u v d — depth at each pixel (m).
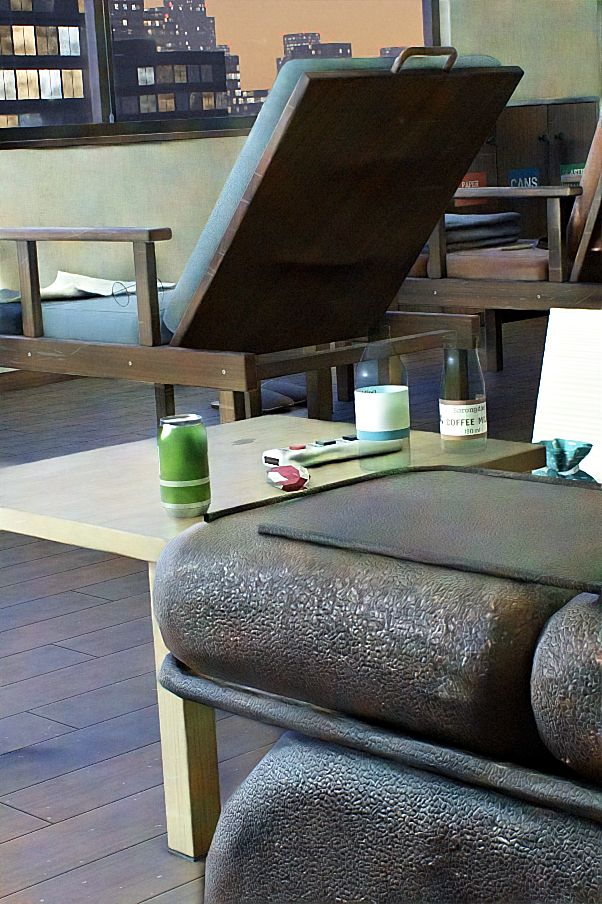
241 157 3.287
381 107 3.307
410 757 0.425
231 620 0.467
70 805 2.068
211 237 3.382
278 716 0.457
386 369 4.541
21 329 3.885
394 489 0.519
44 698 2.470
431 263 4.646
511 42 7.028
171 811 1.900
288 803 0.467
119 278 5.813
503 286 4.482
